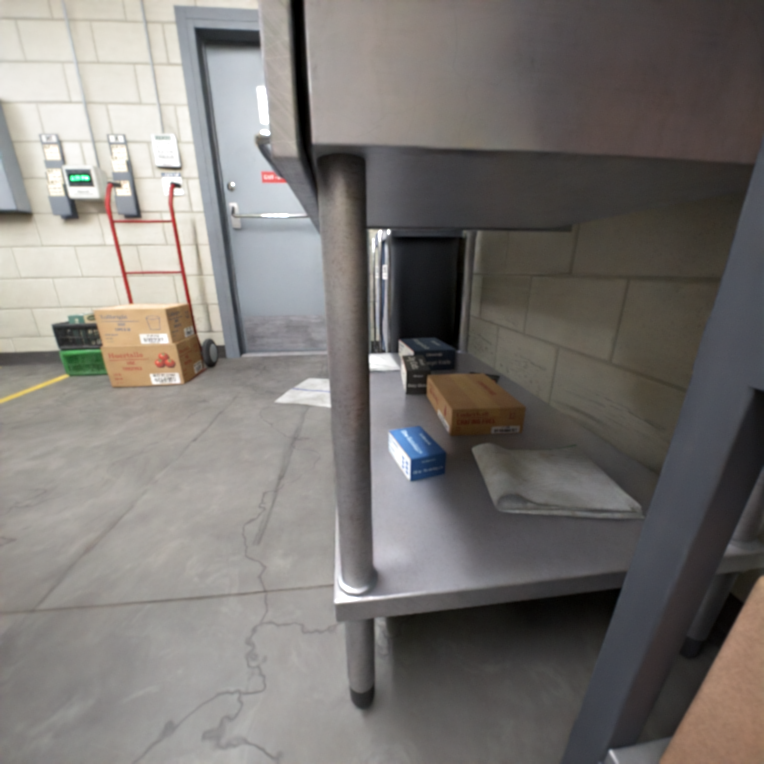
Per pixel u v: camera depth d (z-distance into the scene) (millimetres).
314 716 475
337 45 202
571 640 572
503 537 480
